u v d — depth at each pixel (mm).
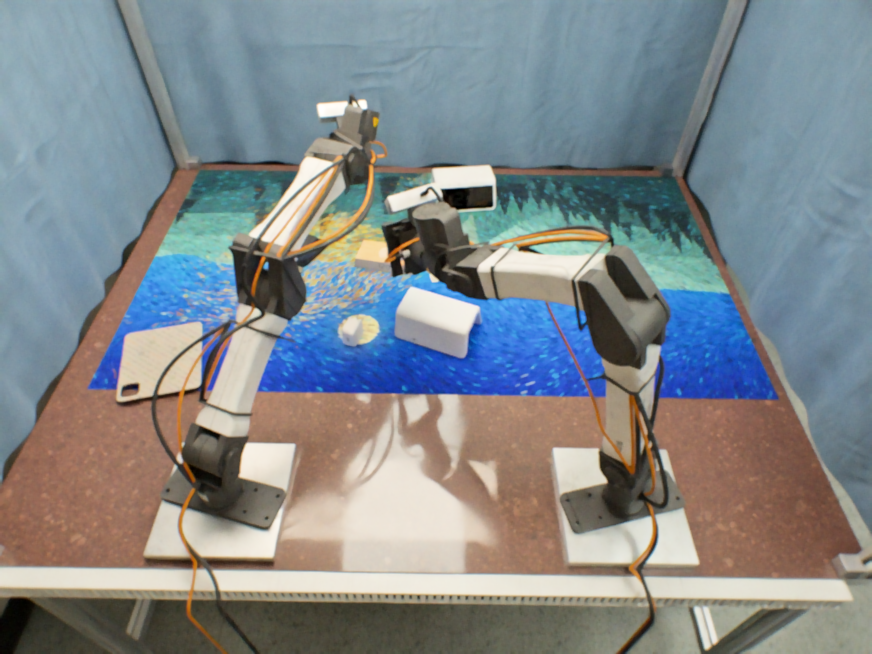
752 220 1312
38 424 1088
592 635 1603
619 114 1574
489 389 1151
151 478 1016
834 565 921
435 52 1463
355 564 919
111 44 1334
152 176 1540
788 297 1175
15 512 972
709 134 1520
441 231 871
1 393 1003
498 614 1637
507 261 819
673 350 1223
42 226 1125
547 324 1270
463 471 1030
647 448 768
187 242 1447
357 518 970
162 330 1232
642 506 940
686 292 1342
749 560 929
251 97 1562
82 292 1254
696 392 1150
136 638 1389
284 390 1144
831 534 959
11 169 1039
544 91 1528
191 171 1661
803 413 2105
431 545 941
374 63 1477
